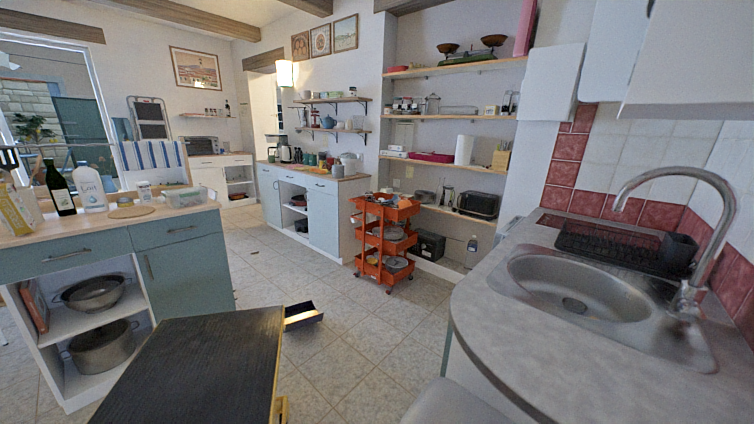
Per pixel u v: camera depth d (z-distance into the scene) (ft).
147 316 5.333
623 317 2.833
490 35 5.538
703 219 3.478
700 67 1.415
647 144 4.346
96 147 18.130
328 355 5.298
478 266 3.091
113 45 10.215
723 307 2.466
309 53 9.395
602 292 3.096
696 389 1.662
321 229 8.814
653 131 4.267
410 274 7.893
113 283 4.543
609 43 1.903
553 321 2.230
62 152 17.003
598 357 1.883
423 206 7.581
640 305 2.629
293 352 5.336
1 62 11.594
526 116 5.044
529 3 4.804
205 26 9.711
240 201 14.252
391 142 8.593
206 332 3.083
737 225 2.661
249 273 8.060
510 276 2.888
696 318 2.082
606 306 3.049
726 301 2.450
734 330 2.193
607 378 1.721
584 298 3.257
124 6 8.165
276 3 8.776
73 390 4.058
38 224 3.626
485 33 6.091
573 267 3.318
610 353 1.921
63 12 9.130
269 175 10.414
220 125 13.721
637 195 4.564
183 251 4.571
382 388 4.669
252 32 10.901
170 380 2.496
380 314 6.516
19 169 9.753
